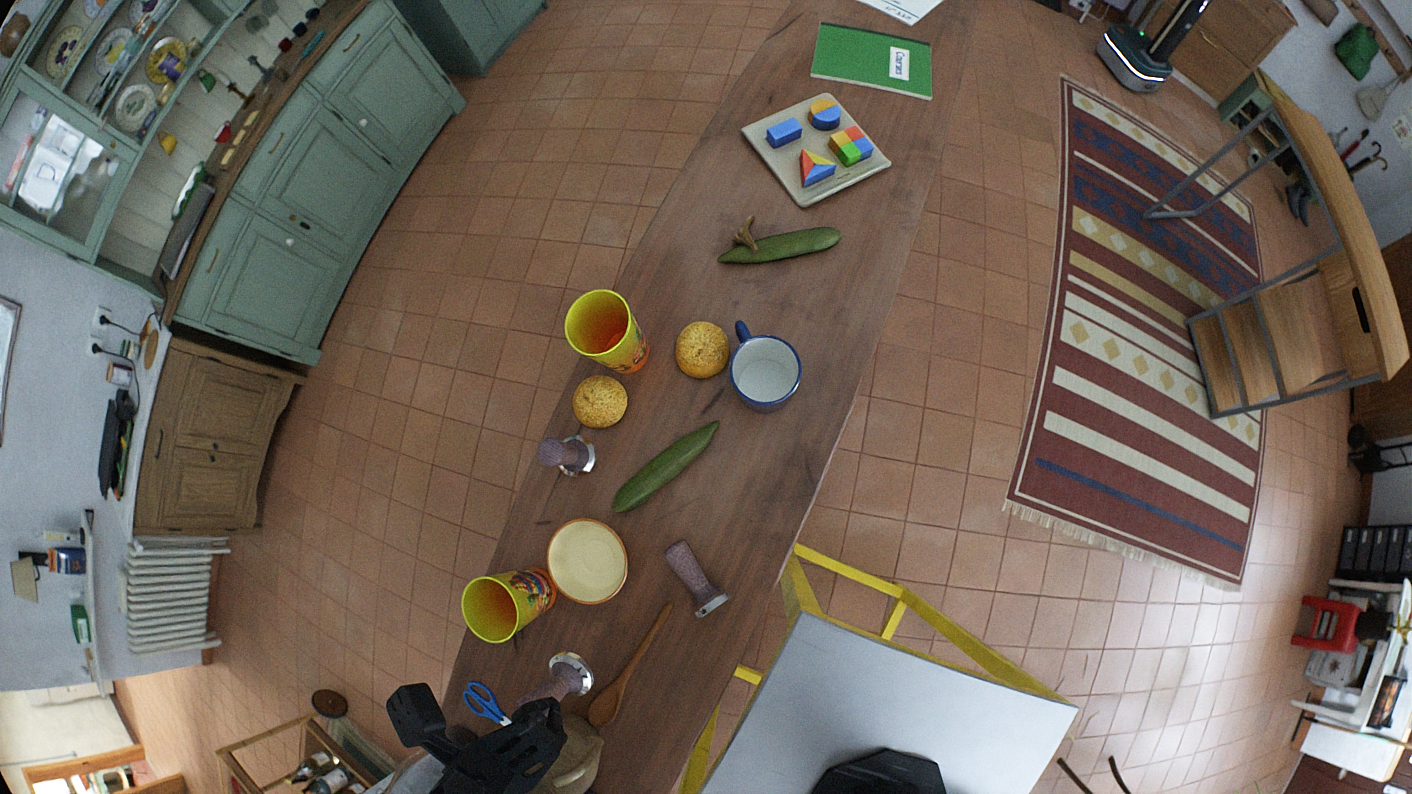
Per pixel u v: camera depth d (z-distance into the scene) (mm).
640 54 1961
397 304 1817
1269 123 1444
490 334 1744
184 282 964
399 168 1827
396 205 1927
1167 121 1715
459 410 1699
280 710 1514
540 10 2104
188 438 1171
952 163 1729
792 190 659
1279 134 1438
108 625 814
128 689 1572
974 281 1632
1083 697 1310
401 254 1865
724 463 609
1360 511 1155
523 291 1764
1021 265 1630
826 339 627
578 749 476
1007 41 1853
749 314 641
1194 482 1404
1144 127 1710
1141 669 1294
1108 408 1501
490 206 1858
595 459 614
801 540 1525
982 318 1608
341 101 1336
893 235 647
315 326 1726
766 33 1931
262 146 1090
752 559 585
